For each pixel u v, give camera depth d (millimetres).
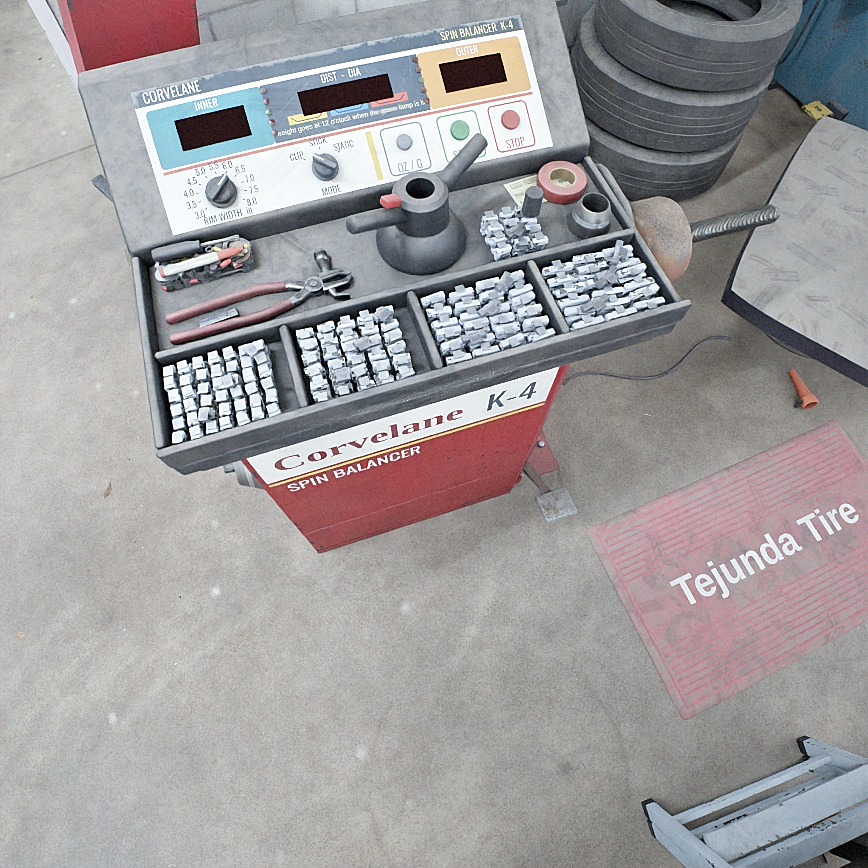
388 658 1312
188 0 833
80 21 786
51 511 1447
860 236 1436
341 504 1131
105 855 1137
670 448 1535
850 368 1307
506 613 1355
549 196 808
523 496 1476
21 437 1533
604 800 1193
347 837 1162
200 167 736
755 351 1667
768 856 929
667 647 1319
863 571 1393
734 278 1390
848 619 1343
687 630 1335
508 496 1476
